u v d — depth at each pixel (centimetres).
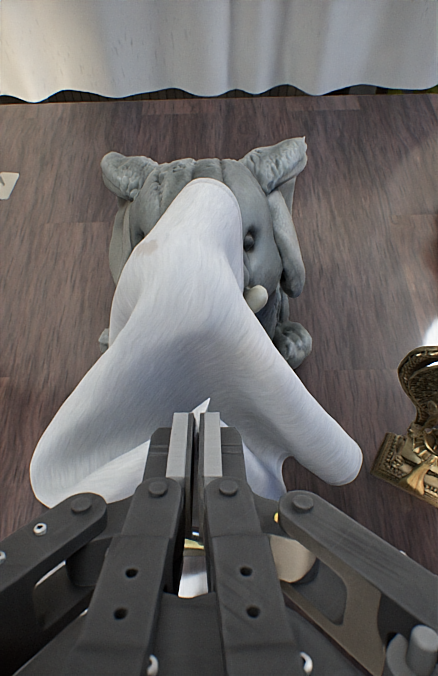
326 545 10.8
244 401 24.9
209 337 18.2
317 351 45.4
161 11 58.6
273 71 64.7
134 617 8.6
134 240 29.0
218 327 17.9
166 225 19.4
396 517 37.8
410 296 48.4
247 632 8.3
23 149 61.0
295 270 31.7
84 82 65.9
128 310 19.5
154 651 8.6
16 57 60.8
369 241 52.2
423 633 8.9
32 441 41.5
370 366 44.5
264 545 10.2
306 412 22.1
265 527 12.0
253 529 11.3
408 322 46.9
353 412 42.3
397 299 48.3
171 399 23.0
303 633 9.0
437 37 60.0
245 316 18.3
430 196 55.5
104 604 8.8
